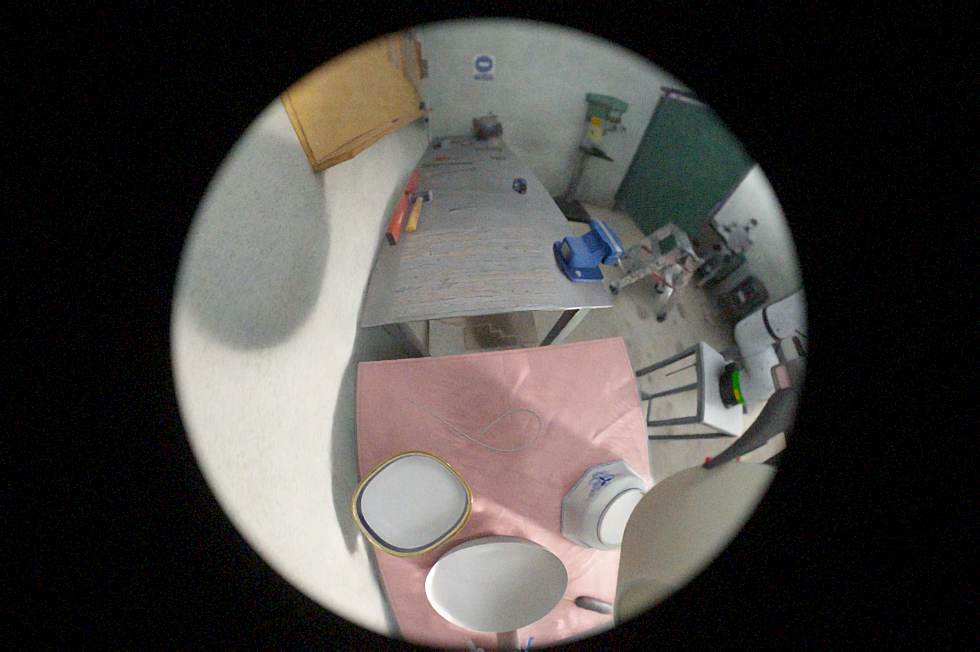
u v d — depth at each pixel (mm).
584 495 273
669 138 868
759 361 255
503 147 1126
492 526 272
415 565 214
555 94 959
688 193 1000
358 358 446
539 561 215
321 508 178
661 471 944
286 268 204
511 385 398
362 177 398
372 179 461
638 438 347
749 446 52
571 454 339
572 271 520
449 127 1298
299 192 192
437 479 301
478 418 368
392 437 340
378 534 214
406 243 561
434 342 1138
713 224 1369
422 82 708
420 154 1034
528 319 1221
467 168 845
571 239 499
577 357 428
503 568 219
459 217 627
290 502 127
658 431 1087
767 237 773
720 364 462
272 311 180
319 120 148
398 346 758
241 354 122
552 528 268
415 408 369
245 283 127
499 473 323
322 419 268
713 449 948
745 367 317
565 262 529
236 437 90
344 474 277
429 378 396
